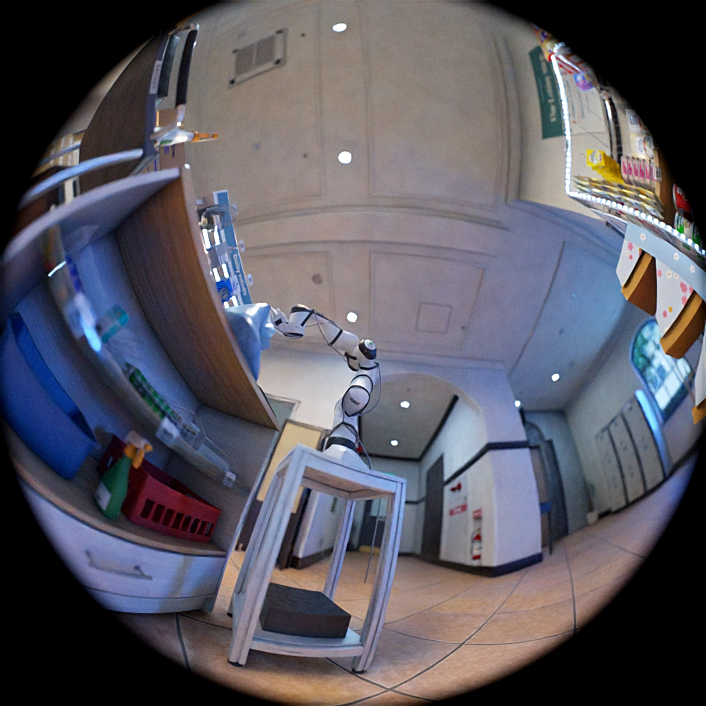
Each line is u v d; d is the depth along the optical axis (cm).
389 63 84.8
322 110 140.4
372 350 110.6
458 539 192.6
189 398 80.5
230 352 53.7
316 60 85.6
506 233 175.7
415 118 133.9
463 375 308.0
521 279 220.3
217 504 52.7
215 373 63.7
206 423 80.7
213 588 24.4
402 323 307.7
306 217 214.6
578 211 71.3
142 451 24.6
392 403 417.7
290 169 194.5
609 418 184.9
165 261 37.6
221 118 137.5
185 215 29.5
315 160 185.1
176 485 52.2
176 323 51.9
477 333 289.6
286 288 306.9
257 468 66.9
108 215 17.4
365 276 273.0
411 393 387.5
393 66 87.5
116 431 38.2
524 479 164.7
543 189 104.7
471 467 241.8
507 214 176.8
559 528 154.5
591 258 155.6
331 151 176.1
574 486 200.5
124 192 14.2
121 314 24.3
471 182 167.8
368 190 201.9
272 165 191.6
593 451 204.7
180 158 44.4
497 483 171.7
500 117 99.3
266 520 57.2
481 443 232.5
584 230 134.2
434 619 36.4
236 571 64.5
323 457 54.5
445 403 389.7
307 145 172.7
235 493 57.7
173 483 52.4
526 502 141.5
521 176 132.1
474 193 175.0
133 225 30.8
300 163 188.7
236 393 68.7
